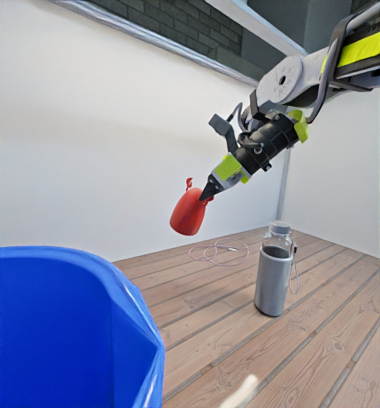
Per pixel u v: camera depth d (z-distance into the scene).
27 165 0.433
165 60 0.559
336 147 0.795
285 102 0.233
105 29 0.465
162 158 0.615
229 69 0.671
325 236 0.855
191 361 0.298
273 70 0.243
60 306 0.157
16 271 0.154
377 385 0.275
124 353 0.097
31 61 0.404
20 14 0.382
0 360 0.160
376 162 0.684
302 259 0.658
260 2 1.400
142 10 1.133
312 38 1.176
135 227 0.609
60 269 0.152
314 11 1.135
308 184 0.910
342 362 0.306
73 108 0.460
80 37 0.441
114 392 0.101
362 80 0.190
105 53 0.474
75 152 0.480
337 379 0.281
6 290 0.154
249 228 0.949
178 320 0.376
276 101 0.238
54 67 0.426
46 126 0.438
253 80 0.745
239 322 0.378
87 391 0.157
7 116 0.400
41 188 0.456
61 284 0.154
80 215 0.514
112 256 0.586
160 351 0.080
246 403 0.248
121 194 0.564
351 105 0.740
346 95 0.753
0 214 0.424
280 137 0.258
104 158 0.519
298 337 0.349
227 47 1.526
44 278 0.156
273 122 0.254
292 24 1.194
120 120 0.523
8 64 0.386
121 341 0.099
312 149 0.884
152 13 1.166
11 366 0.164
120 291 0.112
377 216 0.690
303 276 0.552
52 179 0.464
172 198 0.665
